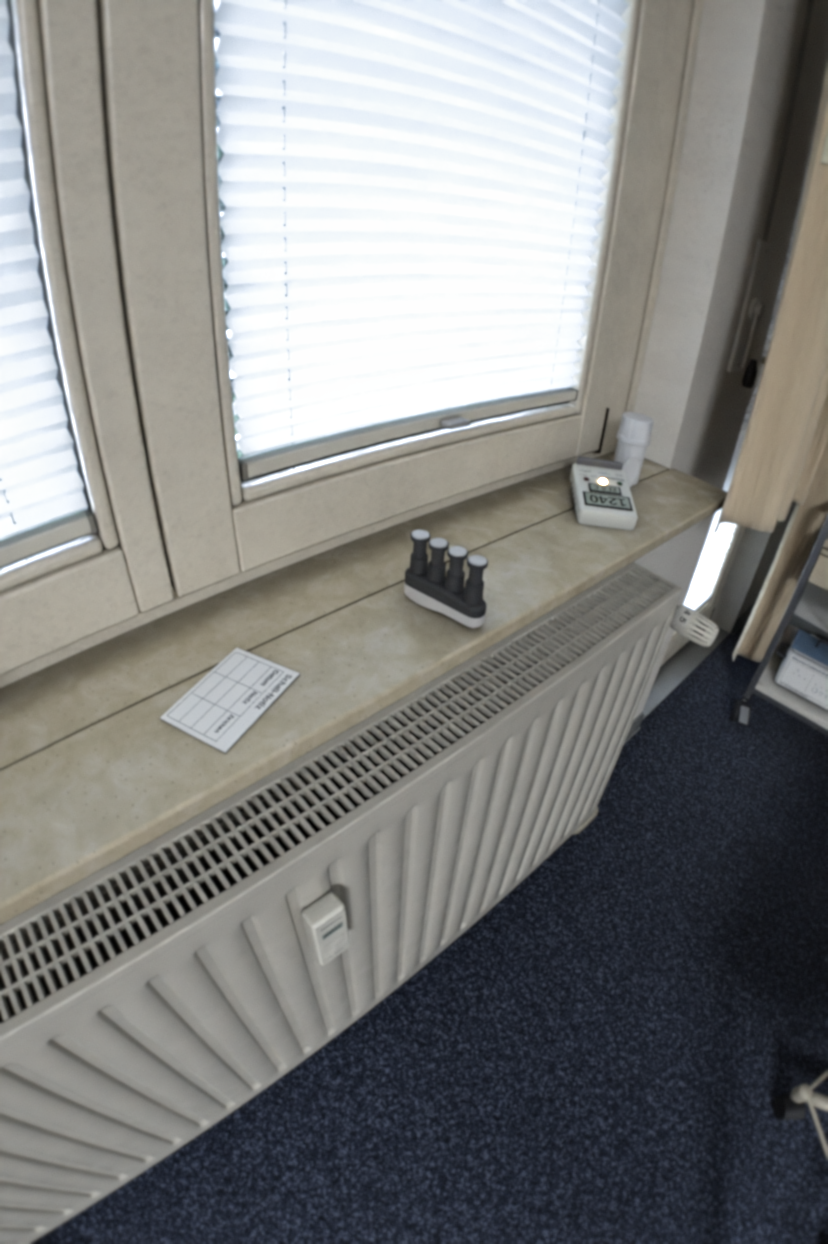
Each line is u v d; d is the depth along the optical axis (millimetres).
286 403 509
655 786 1507
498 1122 874
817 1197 718
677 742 1637
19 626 421
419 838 654
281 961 581
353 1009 868
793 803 1463
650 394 910
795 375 731
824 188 575
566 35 452
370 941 728
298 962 612
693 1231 704
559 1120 876
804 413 757
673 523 767
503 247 584
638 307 814
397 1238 712
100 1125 502
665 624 917
